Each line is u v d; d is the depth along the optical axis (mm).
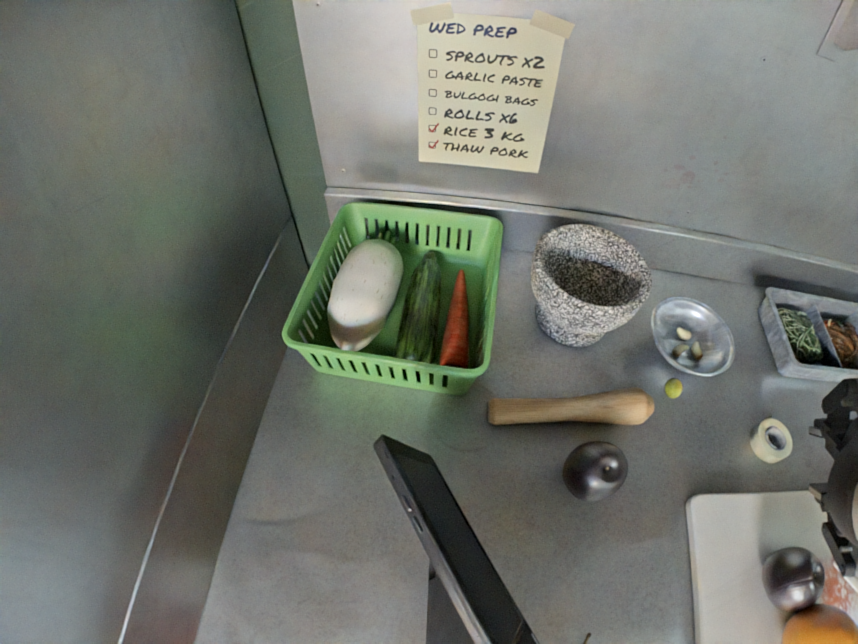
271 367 657
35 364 236
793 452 431
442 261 620
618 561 378
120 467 328
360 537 401
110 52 251
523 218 583
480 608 267
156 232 354
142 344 354
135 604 336
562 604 357
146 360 361
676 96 409
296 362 524
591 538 394
